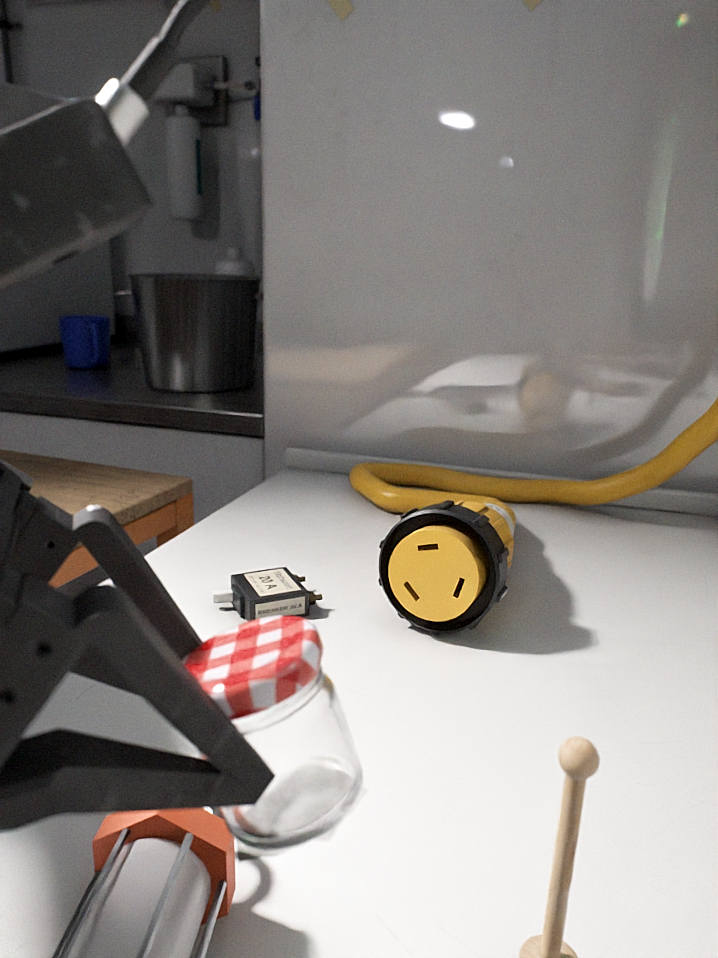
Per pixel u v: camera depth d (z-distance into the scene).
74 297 1.551
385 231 0.856
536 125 0.781
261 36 0.844
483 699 0.456
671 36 0.726
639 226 0.777
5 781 0.167
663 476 0.720
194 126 1.484
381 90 0.817
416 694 0.459
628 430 0.833
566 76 0.761
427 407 0.895
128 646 0.167
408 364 0.888
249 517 0.751
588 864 0.335
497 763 0.399
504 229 0.817
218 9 1.483
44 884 0.316
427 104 0.807
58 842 0.339
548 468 0.871
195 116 1.534
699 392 0.801
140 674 0.170
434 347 0.874
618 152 0.765
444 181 0.823
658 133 0.750
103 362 1.348
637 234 0.779
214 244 1.615
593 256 0.797
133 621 0.166
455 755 0.405
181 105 1.479
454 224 0.831
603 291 0.804
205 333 1.121
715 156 0.741
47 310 1.481
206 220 1.607
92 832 0.345
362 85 0.822
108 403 1.088
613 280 0.798
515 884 0.323
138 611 0.183
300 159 0.863
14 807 0.165
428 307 0.864
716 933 0.302
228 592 0.556
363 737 0.417
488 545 0.502
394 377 0.898
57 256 0.186
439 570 0.507
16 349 1.419
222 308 1.119
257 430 1.027
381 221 0.854
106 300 1.649
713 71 0.723
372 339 0.893
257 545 0.681
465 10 0.773
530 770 0.394
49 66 1.622
